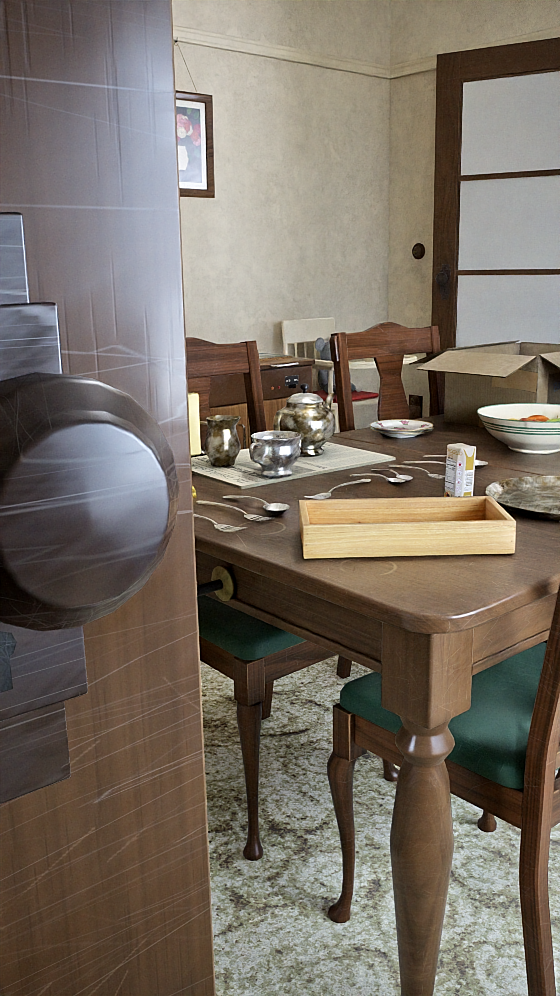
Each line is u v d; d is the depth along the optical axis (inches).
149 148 9.33
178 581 10.61
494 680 59.26
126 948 11.16
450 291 157.11
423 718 45.78
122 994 11.25
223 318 157.40
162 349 9.88
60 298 9.03
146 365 9.80
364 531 49.73
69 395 6.86
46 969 10.45
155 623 10.51
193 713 11.13
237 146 152.74
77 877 10.49
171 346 9.95
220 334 157.61
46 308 8.79
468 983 57.94
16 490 6.49
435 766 47.85
